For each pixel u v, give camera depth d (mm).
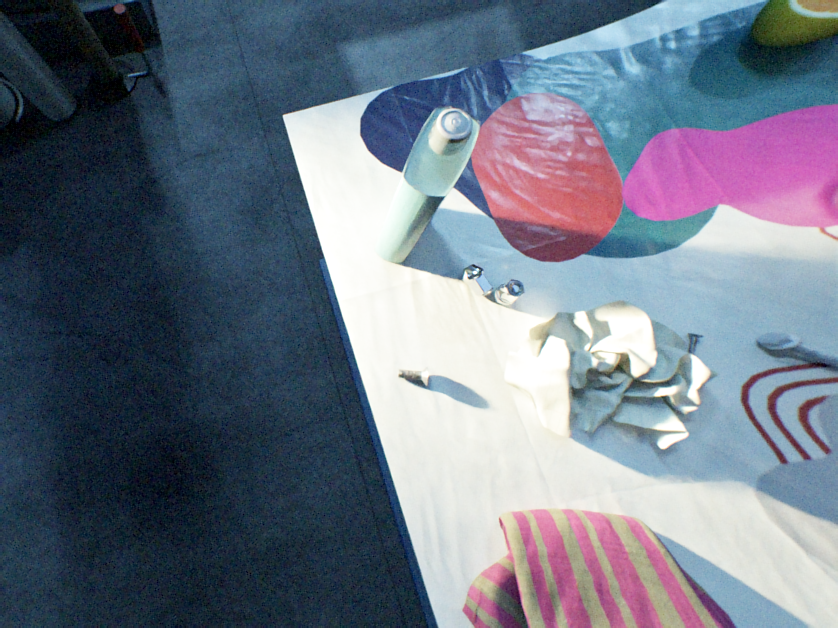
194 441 1052
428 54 1319
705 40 544
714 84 529
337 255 495
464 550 412
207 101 1307
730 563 410
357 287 484
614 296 470
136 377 1098
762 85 525
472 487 426
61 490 1035
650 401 428
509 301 455
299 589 961
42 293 1167
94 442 1061
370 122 539
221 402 1073
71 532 1010
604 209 496
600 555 386
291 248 1172
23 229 1220
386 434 442
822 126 509
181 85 1326
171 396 1082
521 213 499
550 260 483
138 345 1119
